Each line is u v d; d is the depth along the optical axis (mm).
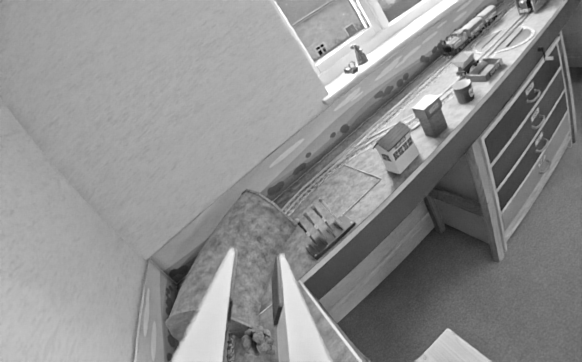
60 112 871
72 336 503
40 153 855
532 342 875
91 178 966
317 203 1012
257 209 949
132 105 967
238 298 740
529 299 1009
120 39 894
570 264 974
